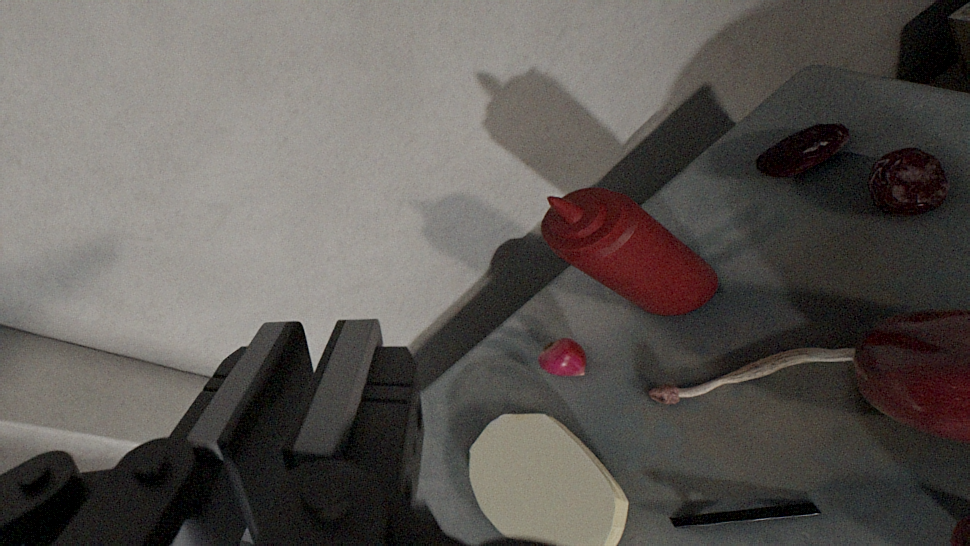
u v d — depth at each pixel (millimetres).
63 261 467
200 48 361
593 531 390
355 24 368
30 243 447
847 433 307
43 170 403
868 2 429
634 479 392
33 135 383
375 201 483
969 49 434
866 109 337
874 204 314
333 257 523
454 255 552
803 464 319
